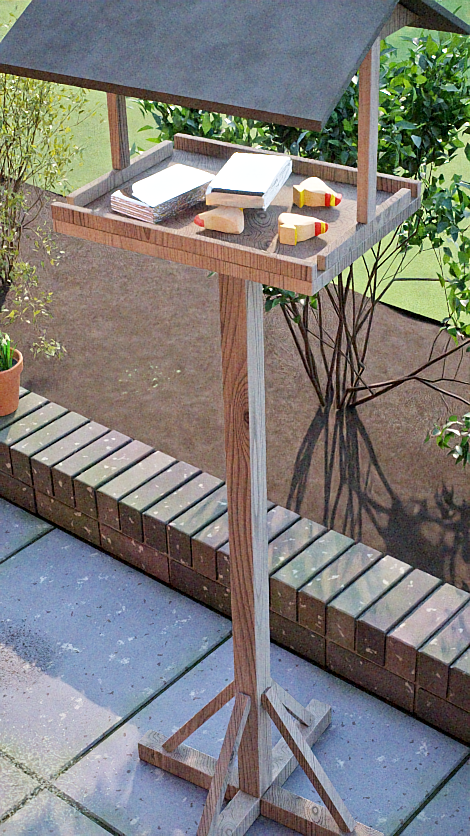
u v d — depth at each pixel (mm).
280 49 1614
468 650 2670
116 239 1856
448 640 2682
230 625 3007
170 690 2838
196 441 3652
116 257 4639
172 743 2609
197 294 4394
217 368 3976
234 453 2124
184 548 3034
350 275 3601
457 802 2557
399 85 3426
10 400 3426
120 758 2679
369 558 2909
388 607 2769
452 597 2792
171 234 1798
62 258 4675
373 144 1751
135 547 3161
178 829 2523
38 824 2544
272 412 3761
